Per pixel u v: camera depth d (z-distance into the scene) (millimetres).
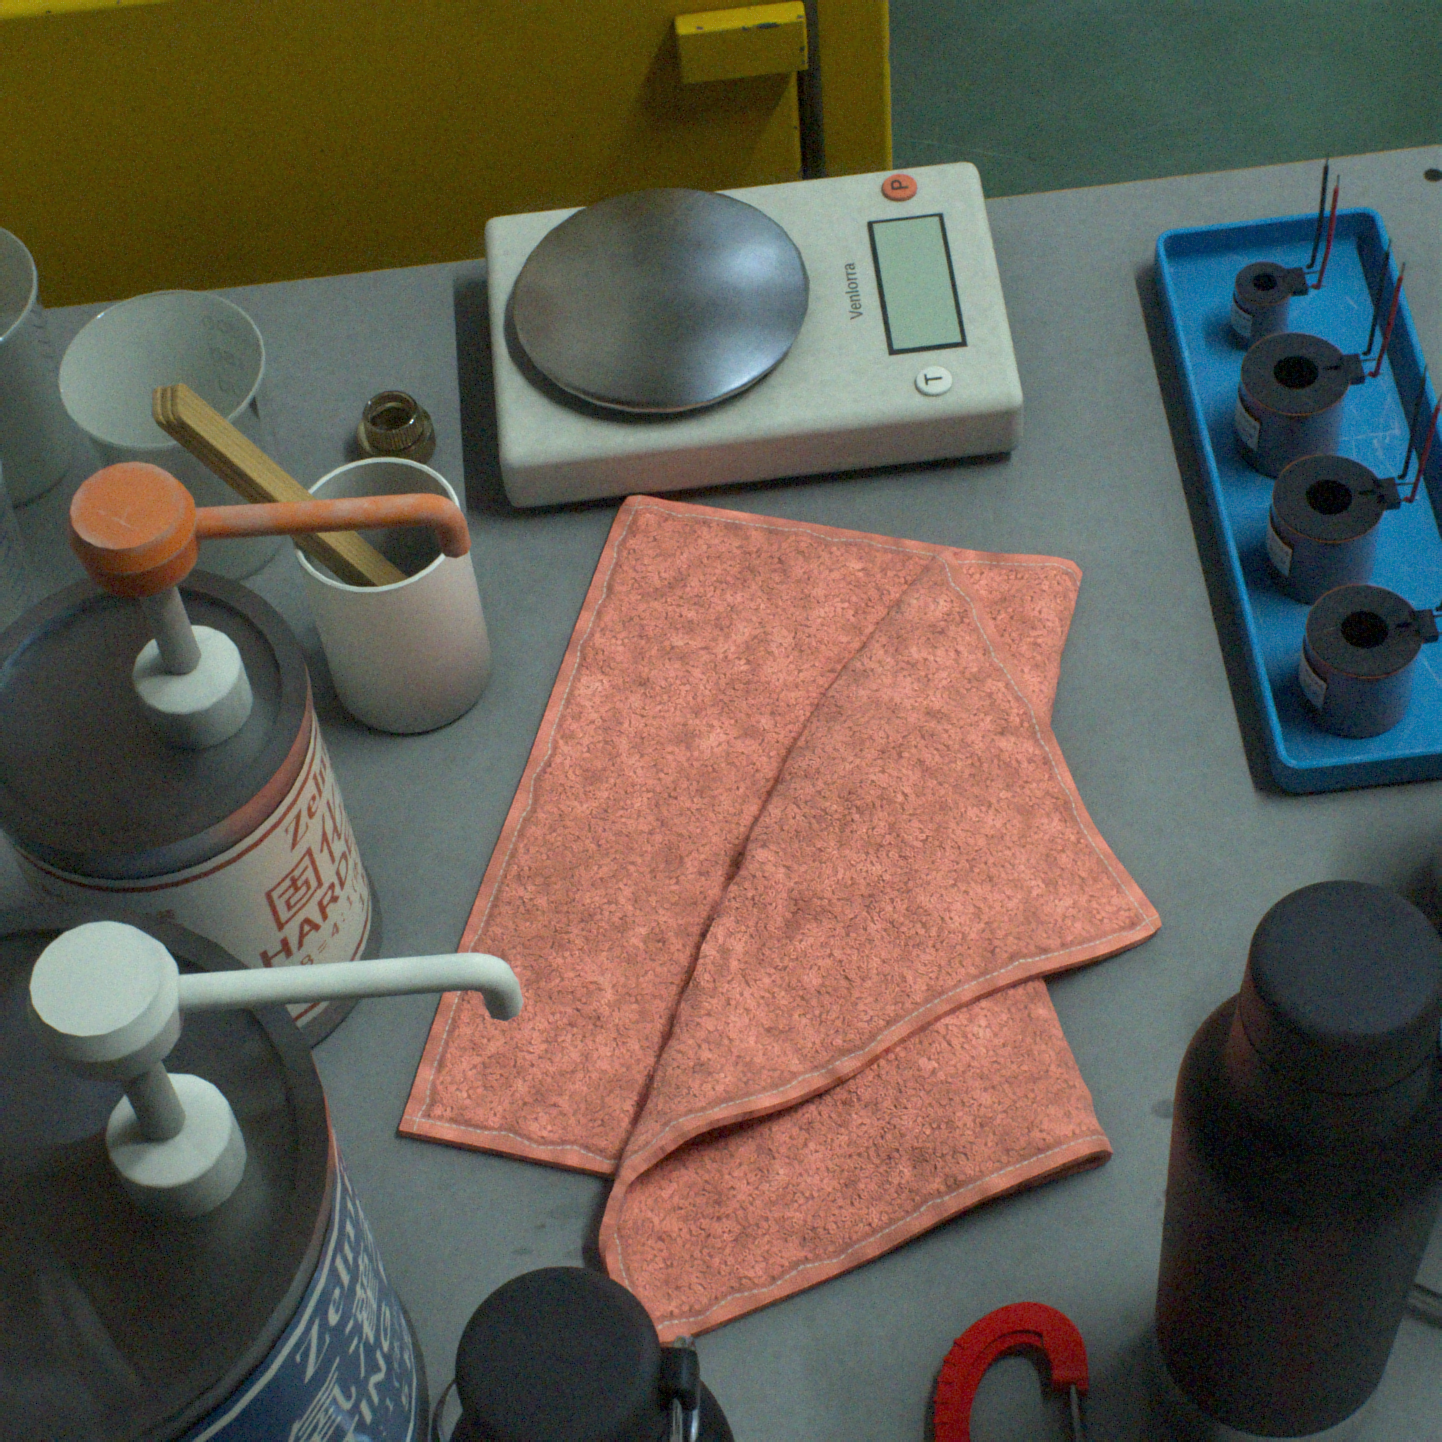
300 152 1292
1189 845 1063
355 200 1319
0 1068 834
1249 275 1167
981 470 1164
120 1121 797
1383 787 1071
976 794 1049
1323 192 1134
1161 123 2365
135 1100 772
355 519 873
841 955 1023
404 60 1255
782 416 1137
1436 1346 954
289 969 740
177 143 1282
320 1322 823
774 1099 994
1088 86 2394
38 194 1299
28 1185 814
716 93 1285
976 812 1045
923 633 1091
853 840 1040
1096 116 2375
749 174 1327
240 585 969
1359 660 1051
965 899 1025
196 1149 790
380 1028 1046
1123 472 1159
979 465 1166
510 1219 1002
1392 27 2405
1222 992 1030
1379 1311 837
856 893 1032
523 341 1153
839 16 1260
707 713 1105
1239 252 1210
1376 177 1234
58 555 1174
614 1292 702
